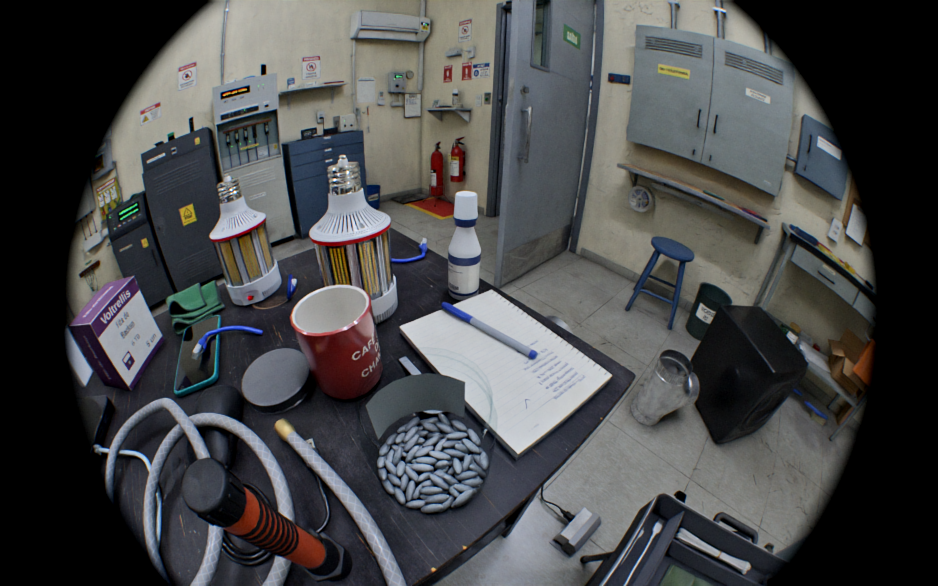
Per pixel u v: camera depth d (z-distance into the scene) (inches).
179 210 55.66
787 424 37.43
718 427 37.74
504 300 16.88
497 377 12.39
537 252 80.64
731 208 45.53
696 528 13.75
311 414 10.75
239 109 60.96
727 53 30.34
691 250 64.17
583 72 59.52
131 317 9.89
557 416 10.83
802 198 35.00
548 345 14.03
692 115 45.25
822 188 28.00
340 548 6.06
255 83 59.57
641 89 51.04
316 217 97.25
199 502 2.46
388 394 9.23
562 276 81.04
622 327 63.89
